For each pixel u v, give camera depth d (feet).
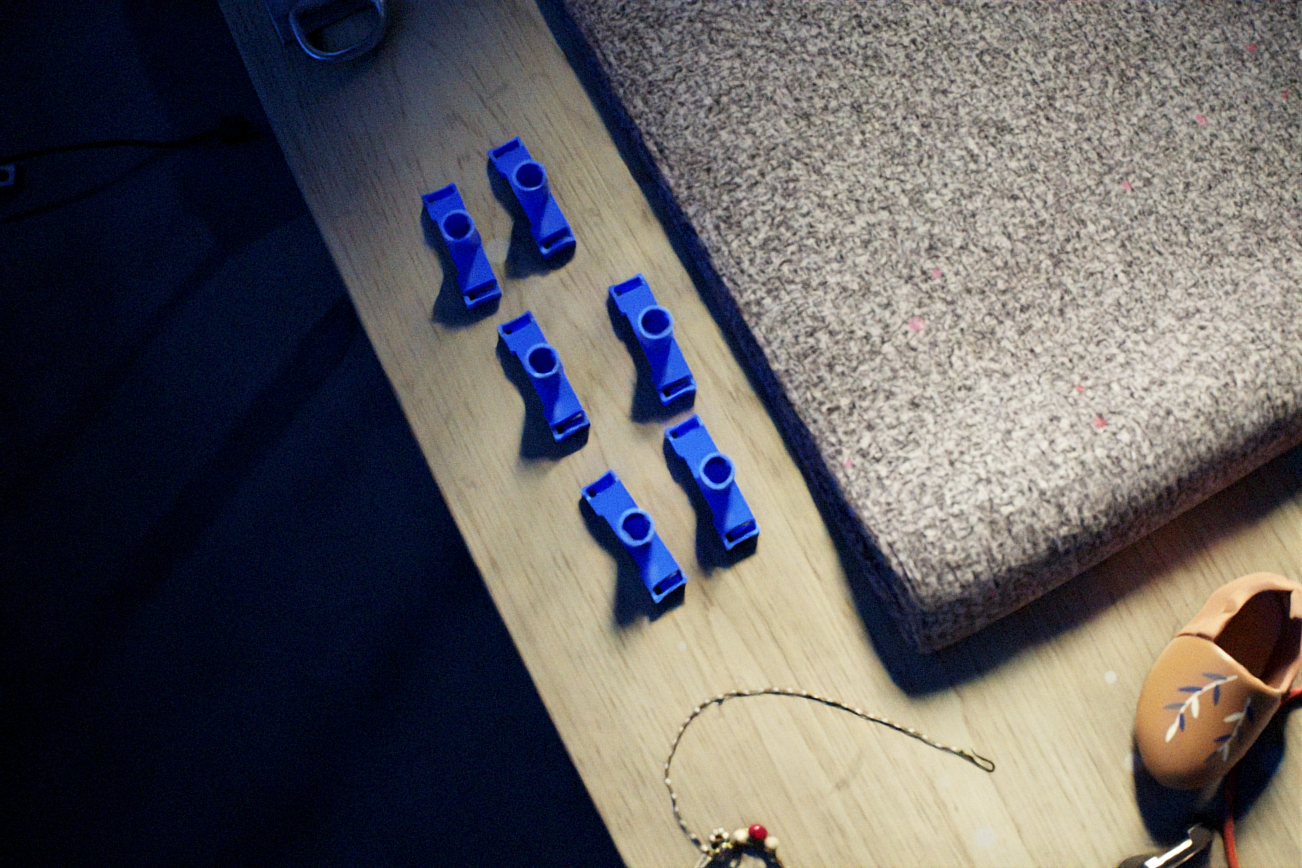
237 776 4.680
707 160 2.060
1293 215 2.037
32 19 5.399
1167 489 1.889
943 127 2.072
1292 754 1.909
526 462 2.016
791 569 1.978
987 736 1.921
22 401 5.003
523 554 1.984
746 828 1.892
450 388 2.042
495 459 2.017
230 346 5.051
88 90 5.313
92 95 5.307
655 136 2.081
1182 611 1.961
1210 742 1.802
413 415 2.032
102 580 4.842
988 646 1.951
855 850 1.884
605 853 4.624
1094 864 1.876
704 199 2.052
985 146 2.065
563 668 1.946
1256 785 1.899
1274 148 2.068
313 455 4.953
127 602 4.824
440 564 4.860
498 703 4.745
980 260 2.021
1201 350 1.932
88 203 5.193
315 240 5.148
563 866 4.613
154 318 5.078
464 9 2.192
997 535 1.847
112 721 4.721
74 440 4.967
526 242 2.096
